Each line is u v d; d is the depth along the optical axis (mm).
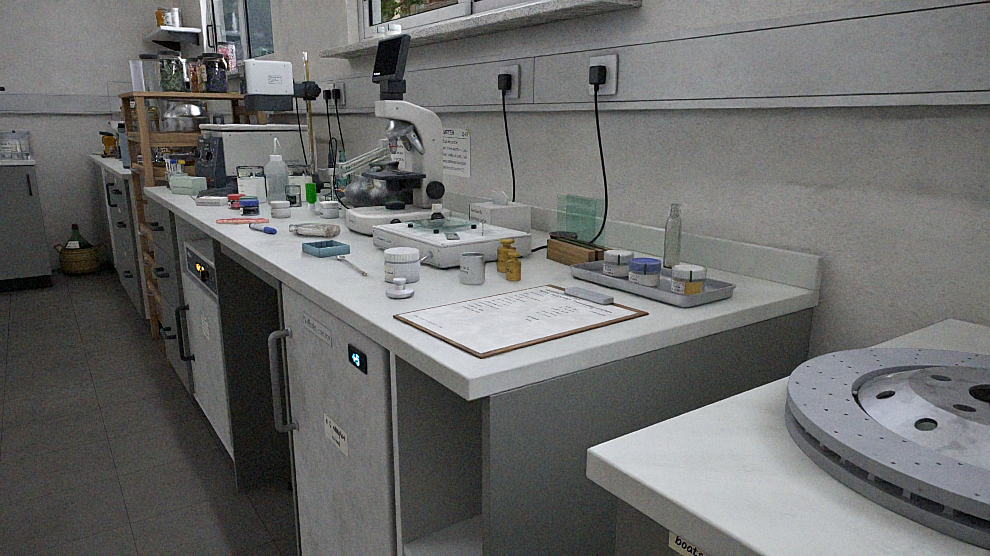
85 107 5237
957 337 921
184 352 2614
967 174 984
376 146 2639
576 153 1677
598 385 900
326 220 1950
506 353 854
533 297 1102
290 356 1472
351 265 1338
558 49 1614
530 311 1022
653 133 1463
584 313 1012
